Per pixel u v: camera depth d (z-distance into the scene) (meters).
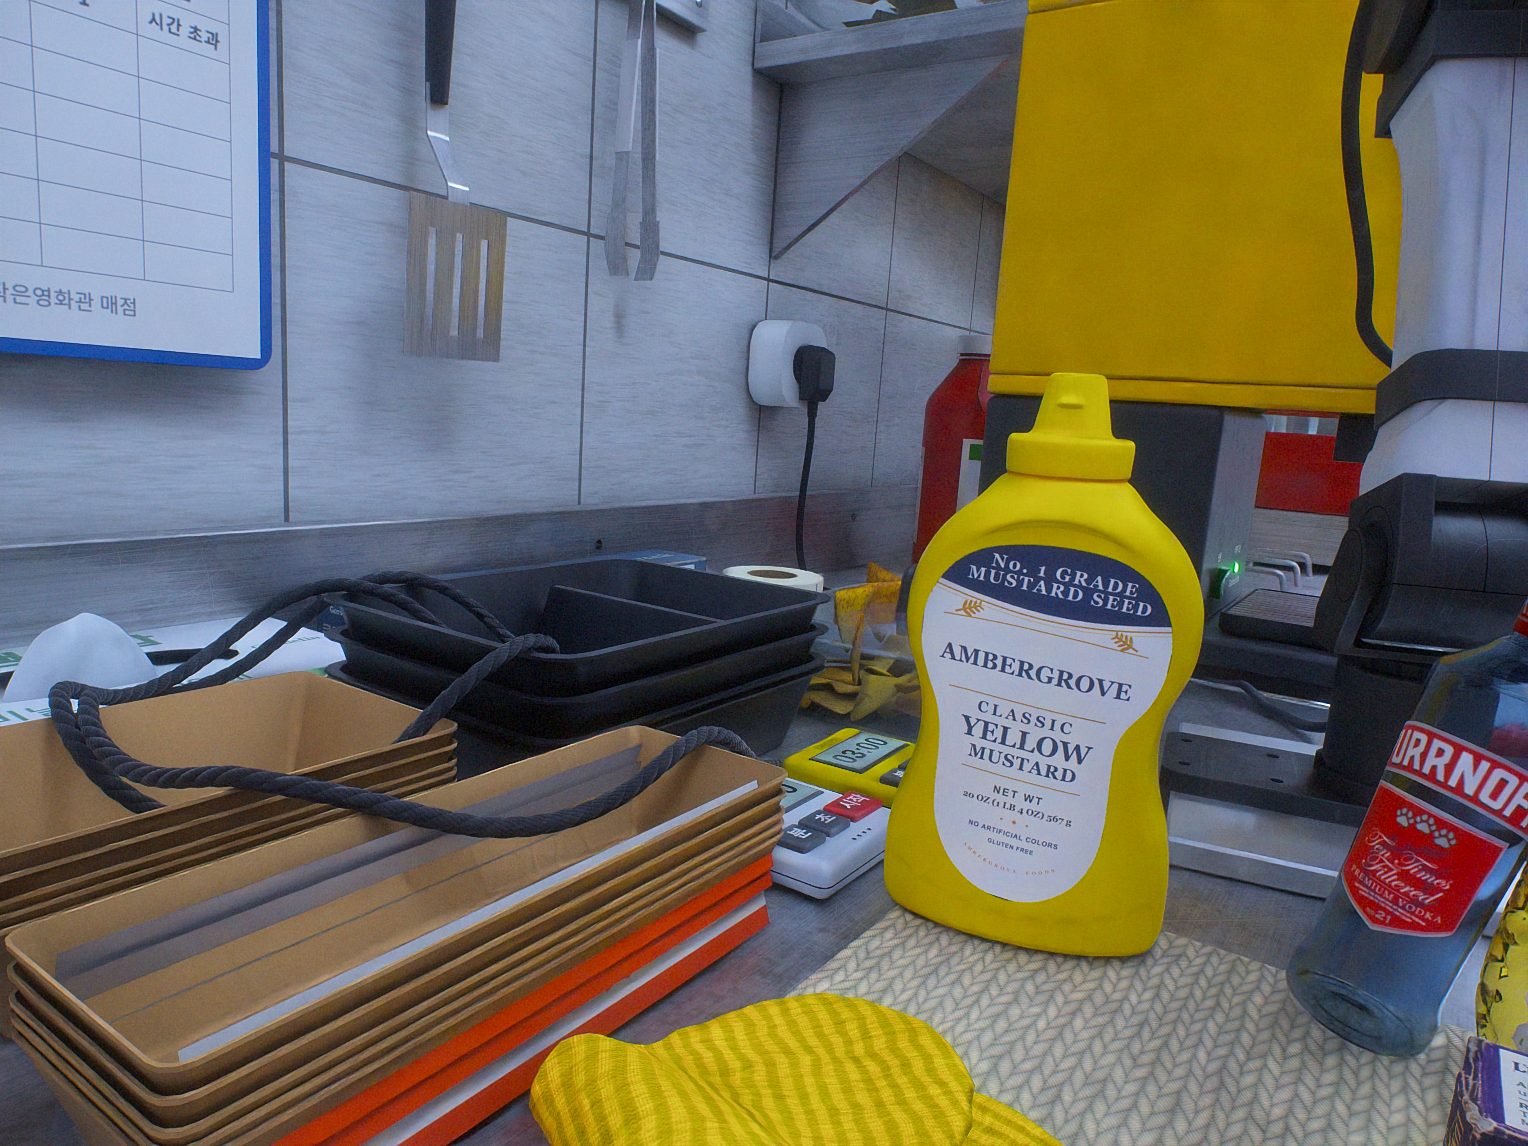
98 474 0.525
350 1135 0.213
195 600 0.554
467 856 0.311
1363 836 0.295
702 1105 0.221
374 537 0.641
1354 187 0.419
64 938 0.224
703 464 0.946
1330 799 0.449
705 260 0.903
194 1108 0.183
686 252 0.880
